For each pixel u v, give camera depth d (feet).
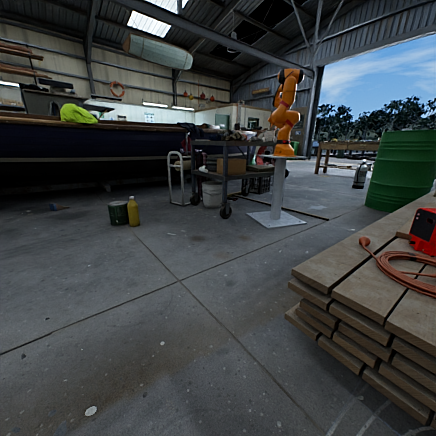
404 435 1.936
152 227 6.414
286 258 4.825
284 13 28.483
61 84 13.111
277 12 28.165
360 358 2.080
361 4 26.825
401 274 2.333
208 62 38.024
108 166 9.194
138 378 2.320
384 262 2.568
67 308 3.262
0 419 1.979
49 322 3.014
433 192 6.898
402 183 7.932
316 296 2.309
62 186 9.659
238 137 6.905
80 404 2.099
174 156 10.407
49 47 27.825
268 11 27.816
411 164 7.675
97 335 2.818
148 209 8.110
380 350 1.921
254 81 40.737
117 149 8.543
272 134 7.806
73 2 24.018
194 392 2.200
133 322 3.028
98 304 3.348
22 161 7.419
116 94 32.676
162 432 1.906
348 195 11.071
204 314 3.198
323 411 2.081
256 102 41.646
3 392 2.195
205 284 3.882
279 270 4.360
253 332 2.909
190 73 39.648
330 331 2.280
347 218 7.562
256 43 34.013
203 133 10.240
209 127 11.335
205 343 2.734
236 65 38.969
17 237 5.582
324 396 2.200
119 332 2.866
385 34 25.574
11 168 7.592
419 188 7.818
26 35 26.406
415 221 3.053
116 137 8.243
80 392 2.195
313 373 2.410
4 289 3.665
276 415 2.037
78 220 6.844
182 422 1.972
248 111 35.331
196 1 25.148
